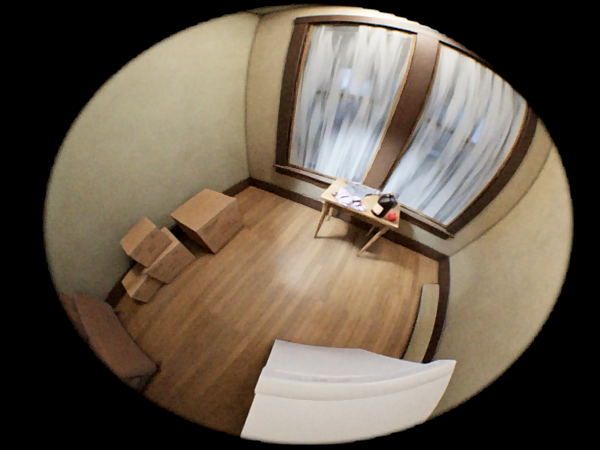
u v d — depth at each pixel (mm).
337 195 1021
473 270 858
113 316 349
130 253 555
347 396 136
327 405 112
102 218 449
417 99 528
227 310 917
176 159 882
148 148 598
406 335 863
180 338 631
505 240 590
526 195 374
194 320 786
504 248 577
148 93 264
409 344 751
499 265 569
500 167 489
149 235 692
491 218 774
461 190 853
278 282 1153
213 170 1317
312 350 623
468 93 263
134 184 641
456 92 324
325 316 994
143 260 668
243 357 666
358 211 969
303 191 1686
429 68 261
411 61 285
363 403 107
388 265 1378
